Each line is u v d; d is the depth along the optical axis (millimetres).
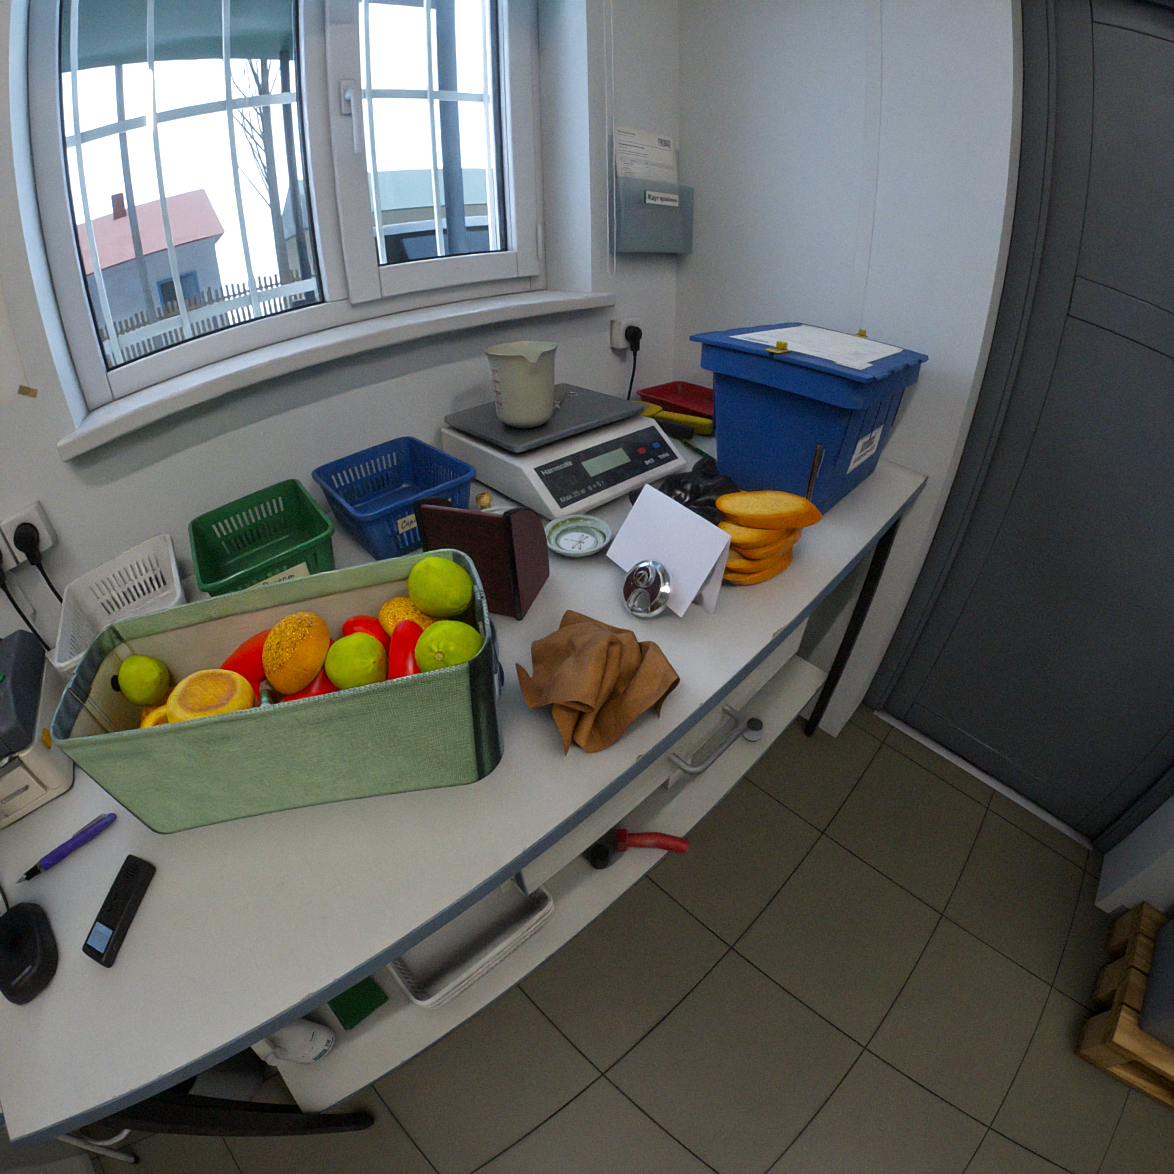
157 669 380
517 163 868
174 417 598
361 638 387
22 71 202
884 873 1061
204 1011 238
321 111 593
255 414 689
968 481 1006
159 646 406
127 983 236
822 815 1220
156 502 629
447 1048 793
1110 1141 316
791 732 1450
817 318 957
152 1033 211
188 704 315
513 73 738
